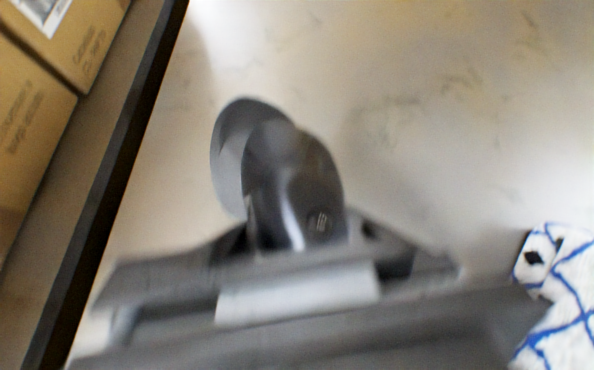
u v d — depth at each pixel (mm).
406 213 233
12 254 202
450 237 227
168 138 249
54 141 231
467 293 51
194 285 63
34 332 185
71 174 228
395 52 303
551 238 219
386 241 65
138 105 296
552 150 264
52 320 198
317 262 63
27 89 206
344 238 76
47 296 193
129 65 273
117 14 284
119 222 218
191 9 312
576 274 185
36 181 218
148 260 73
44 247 205
